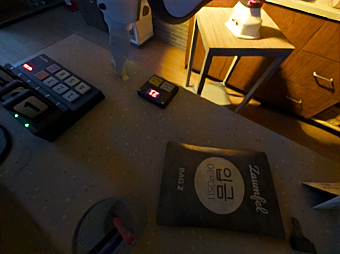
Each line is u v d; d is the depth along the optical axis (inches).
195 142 13.48
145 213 10.04
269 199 10.56
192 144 13.35
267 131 14.54
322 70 40.73
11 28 81.57
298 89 48.28
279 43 27.29
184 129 14.14
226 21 30.79
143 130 13.84
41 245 9.17
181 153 11.94
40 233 9.47
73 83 14.39
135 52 76.17
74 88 14.12
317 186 11.06
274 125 56.58
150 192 11.08
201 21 30.19
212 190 10.35
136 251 9.26
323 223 10.63
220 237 9.87
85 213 7.09
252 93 38.83
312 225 10.53
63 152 12.32
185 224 9.60
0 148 12.21
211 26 29.30
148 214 10.34
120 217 10.06
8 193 10.54
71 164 11.84
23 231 9.48
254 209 10.00
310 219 10.72
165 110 15.21
